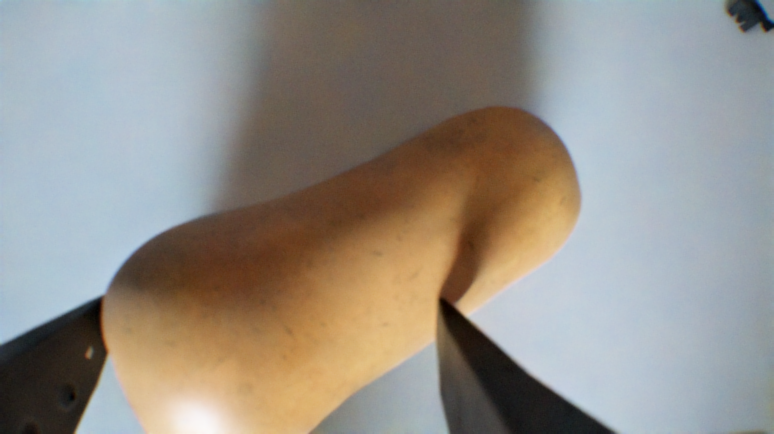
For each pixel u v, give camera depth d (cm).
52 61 17.1
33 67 16.9
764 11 22.5
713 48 22.3
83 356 11.1
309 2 19.3
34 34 17.3
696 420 16.7
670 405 16.8
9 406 8.7
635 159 19.5
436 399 15.8
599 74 20.4
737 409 17.1
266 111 17.7
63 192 15.8
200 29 18.3
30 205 15.5
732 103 21.4
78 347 10.9
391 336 11.9
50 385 10.0
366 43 19.1
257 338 10.2
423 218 12.1
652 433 16.4
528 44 20.3
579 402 16.4
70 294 15.0
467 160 13.0
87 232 15.6
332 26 19.1
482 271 12.8
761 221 19.8
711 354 17.6
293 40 18.7
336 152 17.7
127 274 10.7
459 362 9.7
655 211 18.9
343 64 18.7
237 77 17.9
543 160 13.4
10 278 14.8
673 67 21.4
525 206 13.1
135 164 16.5
